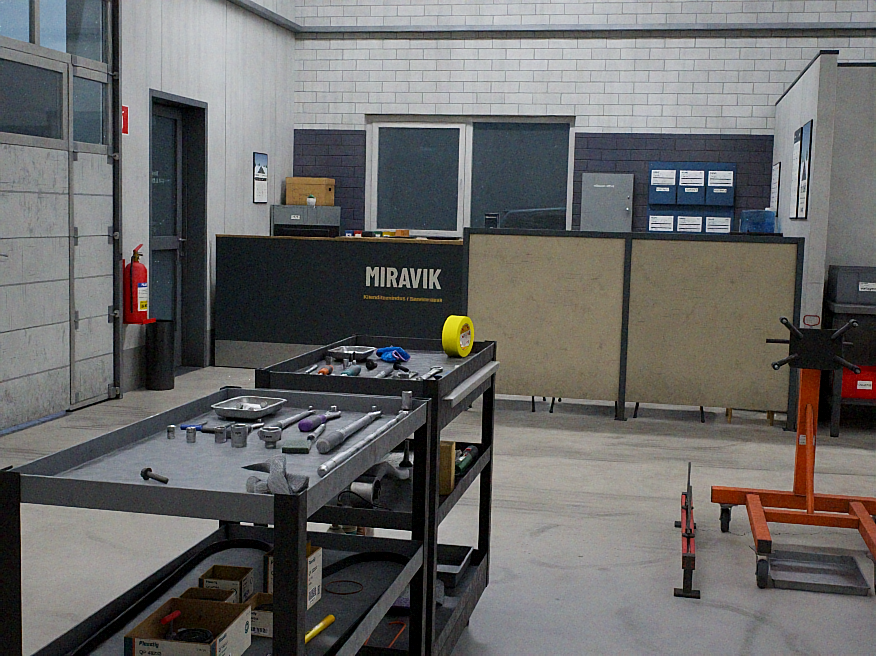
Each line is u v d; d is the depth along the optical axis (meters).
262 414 2.361
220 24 8.893
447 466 2.968
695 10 9.817
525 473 5.578
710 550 4.366
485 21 10.206
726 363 6.947
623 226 10.023
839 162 7.241
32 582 3.789
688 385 7.008
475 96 10.291
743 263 6.868
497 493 5.164
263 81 9.858
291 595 1.619
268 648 1.961
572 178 10.268
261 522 1.621
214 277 9.014
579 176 10.164
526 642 3.377
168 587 2.255
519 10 10.133
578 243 7.065
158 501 1.652
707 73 9.847
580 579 3.975
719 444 6.427
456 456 3.367
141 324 7.400
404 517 2.654
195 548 2.421
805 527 4.731
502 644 3.356
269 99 10.022
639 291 7.015
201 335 8.874
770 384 6.904
